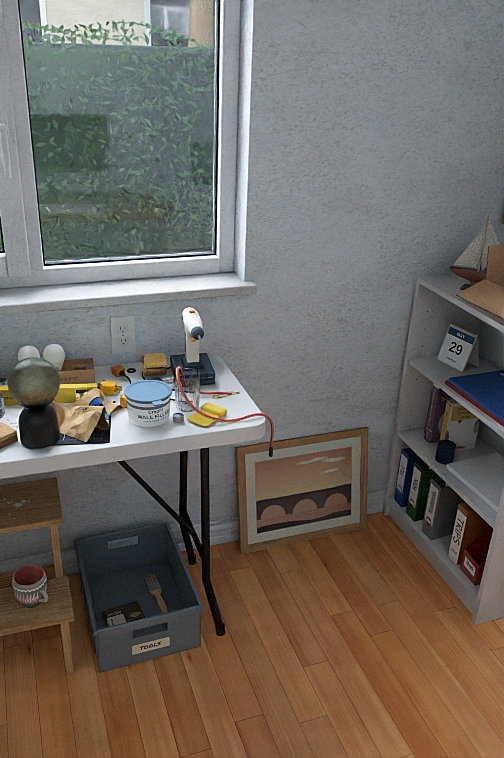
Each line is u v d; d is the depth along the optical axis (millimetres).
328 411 2436
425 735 1846
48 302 1899
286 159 1991
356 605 2262
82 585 2224
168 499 2369
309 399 2386
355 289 2257
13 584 1858
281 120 1937
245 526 2442
